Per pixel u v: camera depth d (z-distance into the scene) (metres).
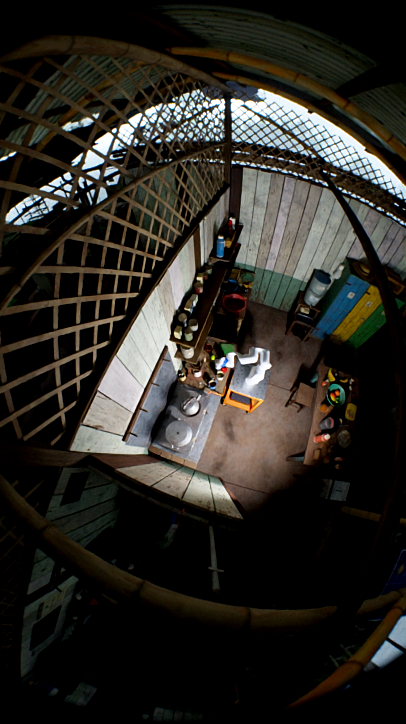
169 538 1.895
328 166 1.244
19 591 0.391
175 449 2.013
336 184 1.354
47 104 0.155
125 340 1.078
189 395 2.252
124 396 1.258
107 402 1.075
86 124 1.001
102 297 0.847
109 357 0.990
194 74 0.387
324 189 1.479
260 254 2.793
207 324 2.168
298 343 3.385
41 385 3.443
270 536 2.118
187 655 0.969
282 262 2.744
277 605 1.331
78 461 0.911
